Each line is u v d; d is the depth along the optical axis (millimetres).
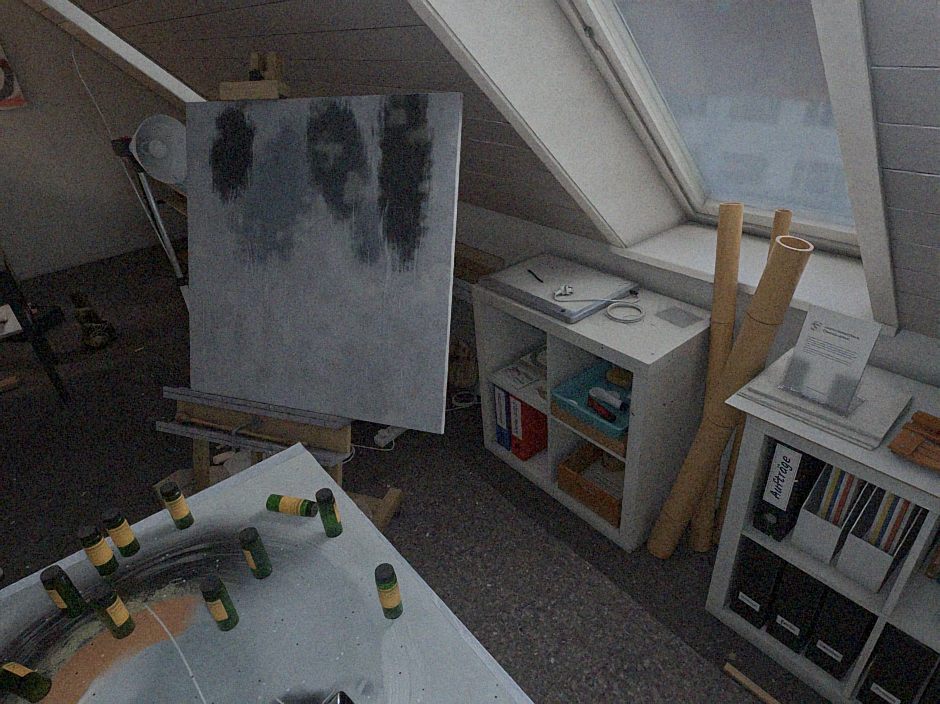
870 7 679
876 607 1323
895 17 673
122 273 4740
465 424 2667
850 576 1391
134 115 4856
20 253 4703
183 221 5397
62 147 4628
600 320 1809
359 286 1604
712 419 1588
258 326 1743
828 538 1398
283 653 880
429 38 1342
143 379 3240
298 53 1945
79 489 2481
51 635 937
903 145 852
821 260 1748
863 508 1351
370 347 1618
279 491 1188
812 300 1534
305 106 1587
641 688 1592
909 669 1328
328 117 1568
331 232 1612
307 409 1721
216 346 1810
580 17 1422
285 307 1700
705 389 1779
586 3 1338
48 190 4671
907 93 763
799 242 1331
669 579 1882
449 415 2736
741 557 1644
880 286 1251
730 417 1558
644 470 1804
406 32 1377
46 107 4476
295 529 1095
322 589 974
